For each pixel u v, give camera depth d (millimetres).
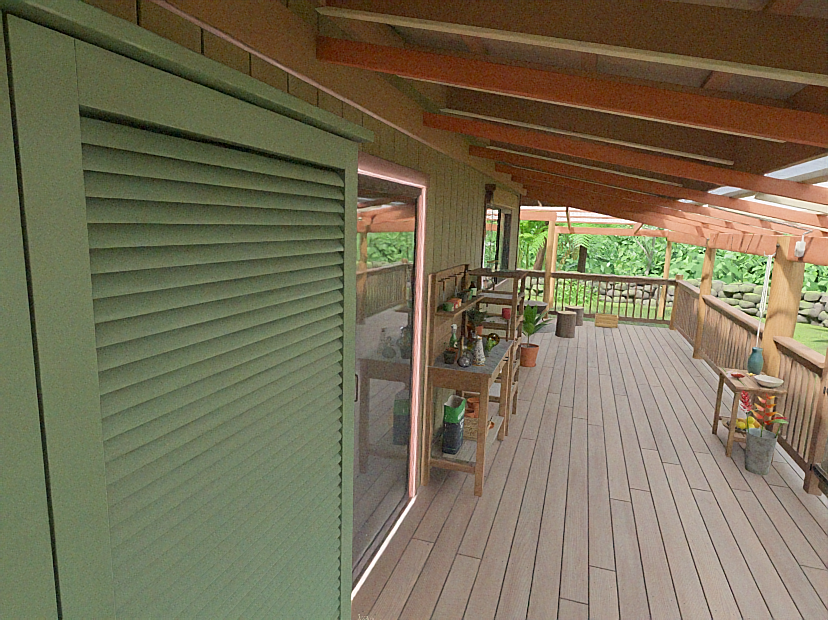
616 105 1497
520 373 6487
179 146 635
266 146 787
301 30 1662
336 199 1060
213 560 754
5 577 468
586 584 2688
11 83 441
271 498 906
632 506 3472
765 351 4631
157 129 1031
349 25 1972
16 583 478
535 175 5083
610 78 2277
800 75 1404
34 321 475
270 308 855
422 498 3470
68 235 498
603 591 2640
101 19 482
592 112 3059
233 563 814
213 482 752
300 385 965
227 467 767
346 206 1065
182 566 696
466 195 4272
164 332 643
